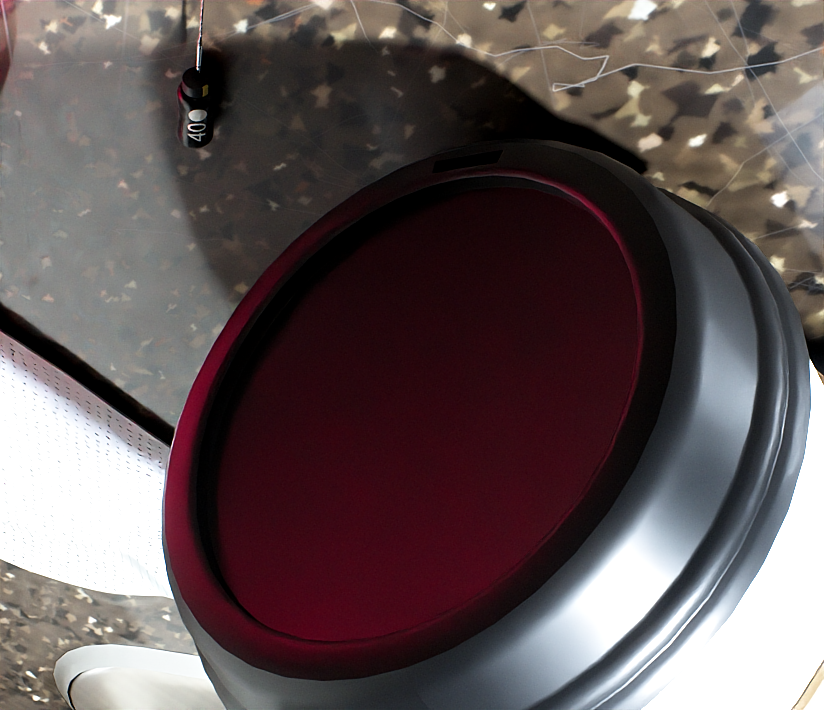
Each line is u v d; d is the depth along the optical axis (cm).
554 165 18.6
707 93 18.9
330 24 19.4
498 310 18.4
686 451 16.7
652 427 16.6
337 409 18.9
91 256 24.0
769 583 17.5
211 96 20.5
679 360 16.9
